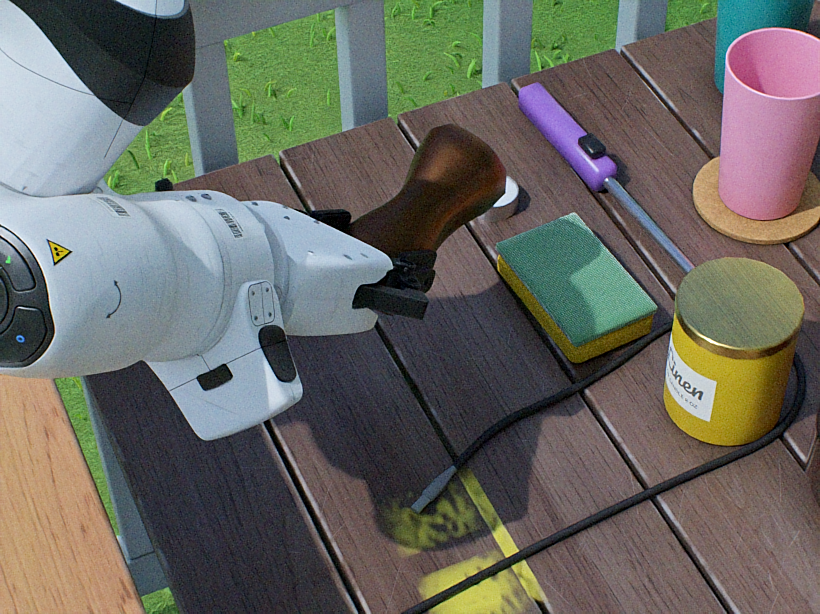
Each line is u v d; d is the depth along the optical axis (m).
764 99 1.142
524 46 1.401
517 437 1.108
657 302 1.189
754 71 1.211
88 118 0.779
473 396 1.133
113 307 0.766
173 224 0.825
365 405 1.130
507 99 1.345
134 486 1.087
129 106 0.781
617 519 1.061
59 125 0.778
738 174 1.209
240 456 1.102
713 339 1.031
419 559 1.043
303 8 1.270
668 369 1.096
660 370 1.145
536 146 1.305
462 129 1.070
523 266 1.175
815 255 1.217
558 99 1.343
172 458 1.102
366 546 1.051
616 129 1.317
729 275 1.068
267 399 0.862
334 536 1.057
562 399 1.129
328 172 1.290
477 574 1.028
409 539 1.054
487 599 1.022
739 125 1.175
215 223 0.846
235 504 1.075
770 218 1.231
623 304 1.148
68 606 0.813
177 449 1.107
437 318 1.183
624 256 1.221
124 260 0.773
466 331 1.174
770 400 1.072
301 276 0.901
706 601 1.018
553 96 1.346
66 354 0.759
